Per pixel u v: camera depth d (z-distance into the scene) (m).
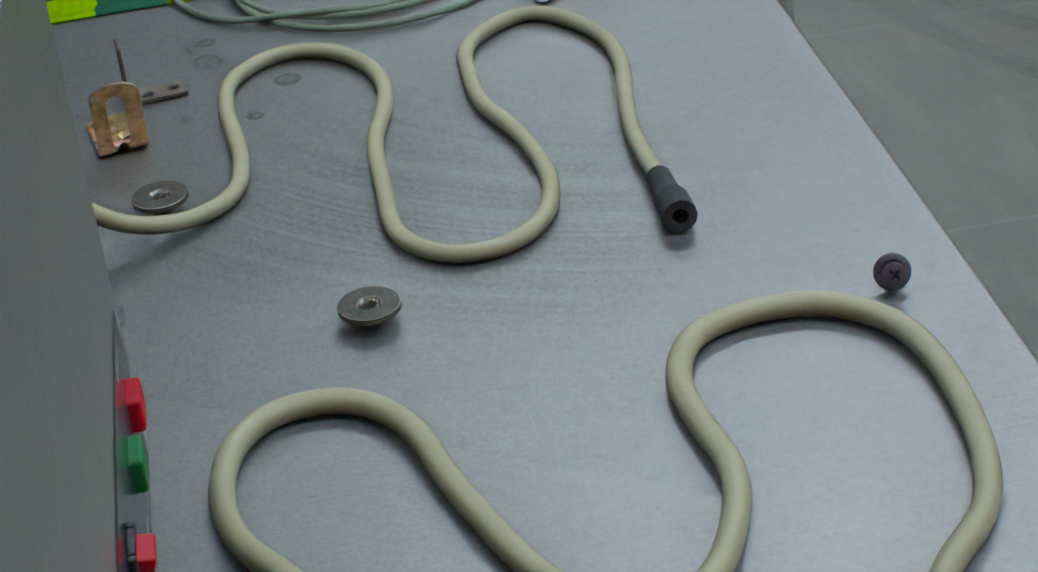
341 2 1.075
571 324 0.791
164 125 0.972
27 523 0.419
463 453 0.727
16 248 0.474
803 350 0.760
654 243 0.836
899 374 0.741
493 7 1.050
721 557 0.649
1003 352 0.746
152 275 0.854
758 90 0.942
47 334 0.503
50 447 0.473
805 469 0.699
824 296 0.772
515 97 0.960
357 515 0.702
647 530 0.680
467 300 0.813
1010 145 2.705
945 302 0.778
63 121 0.625
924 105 2.823
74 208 0.615
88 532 0.514
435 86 0.978
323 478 0.722
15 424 0.426
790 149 0.892
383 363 0.780
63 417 0.506
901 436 0.709
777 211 0.848
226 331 0.811
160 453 0.744
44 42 0.608
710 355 0.763
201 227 0.884
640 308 0.795
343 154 0.928
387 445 0.735
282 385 0.774
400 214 0.876
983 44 2.968
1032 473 0.684
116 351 0.662
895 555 0.656
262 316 0.818
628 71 0.956
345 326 0.805
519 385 0.759
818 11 3.114
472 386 0.761
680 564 0.663
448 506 0.702
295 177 0.914
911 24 3.046
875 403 0.727
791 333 0.770
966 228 2.537
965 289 0.784
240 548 0.679
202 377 0.784
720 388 0.745
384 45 1.024
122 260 0.867
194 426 0.757
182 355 0.799
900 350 0.754
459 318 0.802
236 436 0.732
